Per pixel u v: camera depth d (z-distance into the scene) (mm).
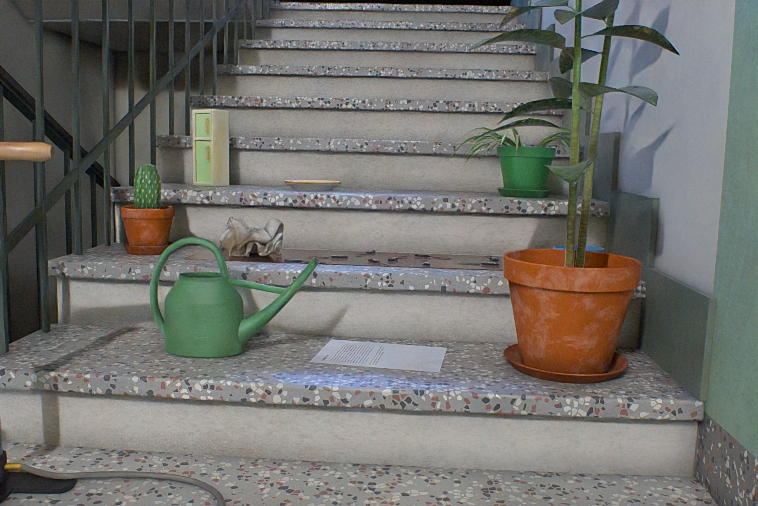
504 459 1191
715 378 1113
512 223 1760
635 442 1175
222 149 1975
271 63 2969
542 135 2336
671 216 1337
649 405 1143
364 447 1202
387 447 1200
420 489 1116
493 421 1184
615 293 1194
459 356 1369
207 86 5117
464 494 1102
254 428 1209
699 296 1156
